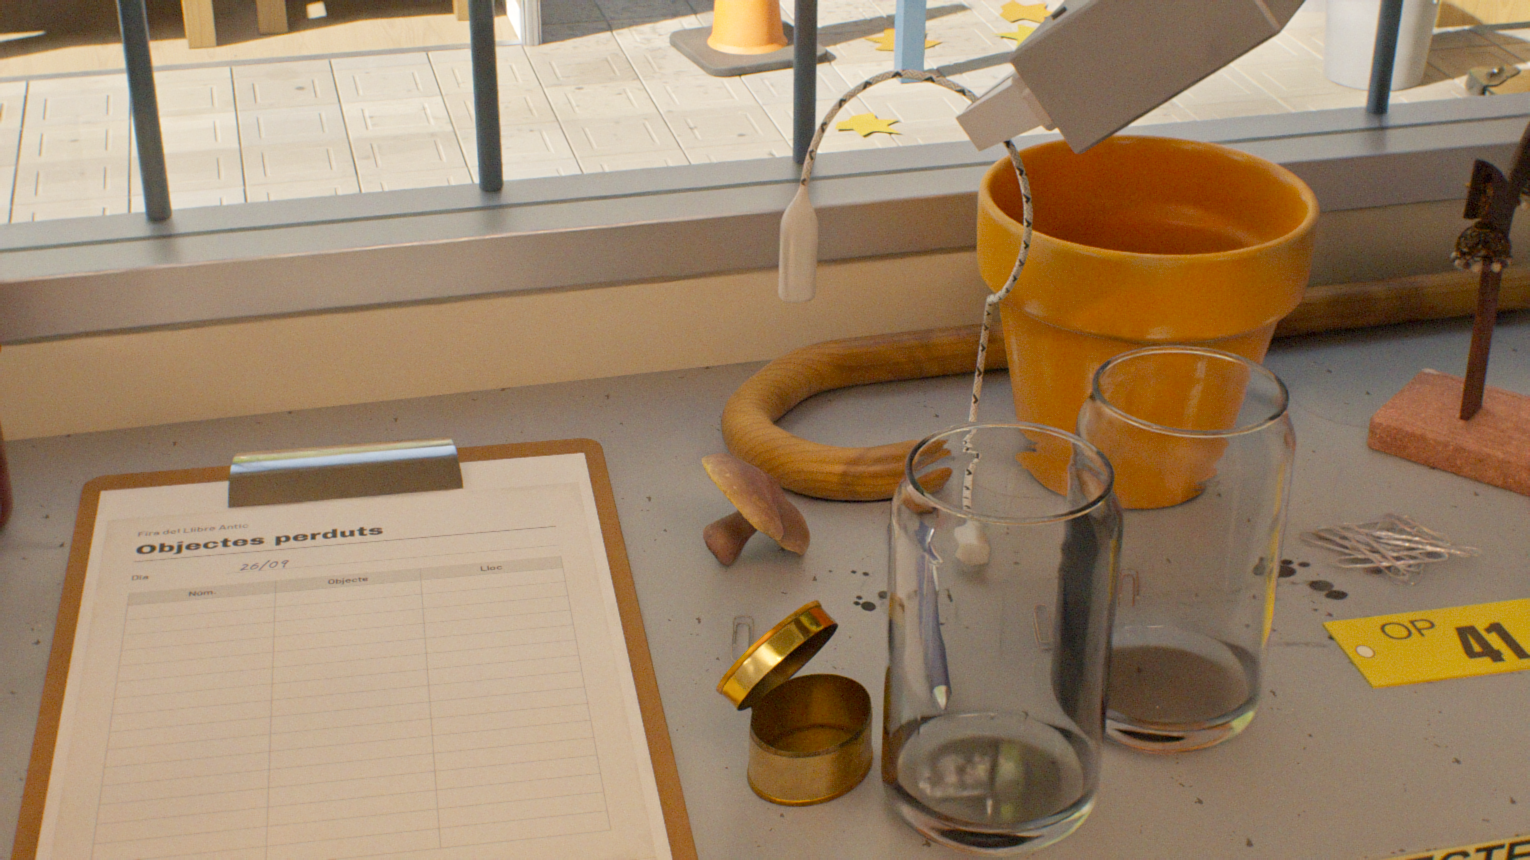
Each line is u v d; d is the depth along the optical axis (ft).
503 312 3.429
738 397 3.287
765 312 3.539
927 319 3.616
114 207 12.715
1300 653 2.824
